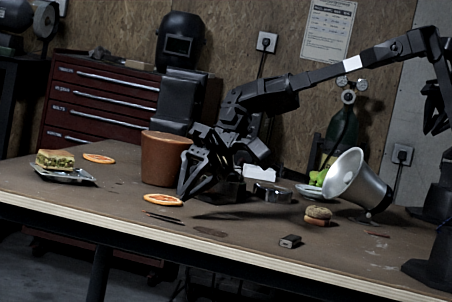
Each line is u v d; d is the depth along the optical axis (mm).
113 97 3788
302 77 1549
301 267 1410
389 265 1516
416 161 4038
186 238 1446
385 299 1426
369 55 1488
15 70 3746
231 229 1549
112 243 1515
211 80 3907
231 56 4180
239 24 4161
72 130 4180
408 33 1457
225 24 4174
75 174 1682
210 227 1531
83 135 3829
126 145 2344
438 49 1465
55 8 3978
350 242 1648
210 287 3702
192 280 3714
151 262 3811
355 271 1420
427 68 3997
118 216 1471
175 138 1838
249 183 2117
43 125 3868
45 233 3902
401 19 4006
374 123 4065
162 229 1454
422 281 1429
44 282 3661
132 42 4275
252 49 4157
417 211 2143
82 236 1526
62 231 1533
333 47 4073
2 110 3772
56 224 1534
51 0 4296
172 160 1803
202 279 3705
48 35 3961
